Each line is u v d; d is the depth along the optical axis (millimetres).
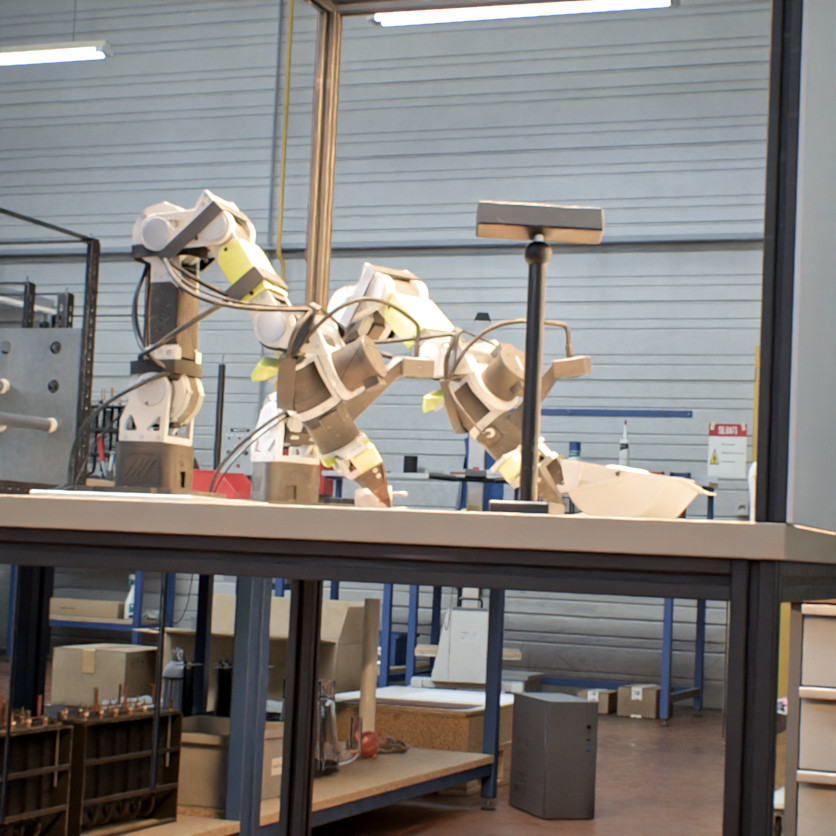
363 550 1809
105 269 11542
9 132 11892
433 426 10642
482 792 5566
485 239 10613
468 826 5204
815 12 1731
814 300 1765
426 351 2375
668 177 10245
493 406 2321
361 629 6700
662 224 10249
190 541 1873
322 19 3011
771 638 1669
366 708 5658
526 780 5552
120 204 11540
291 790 2907
